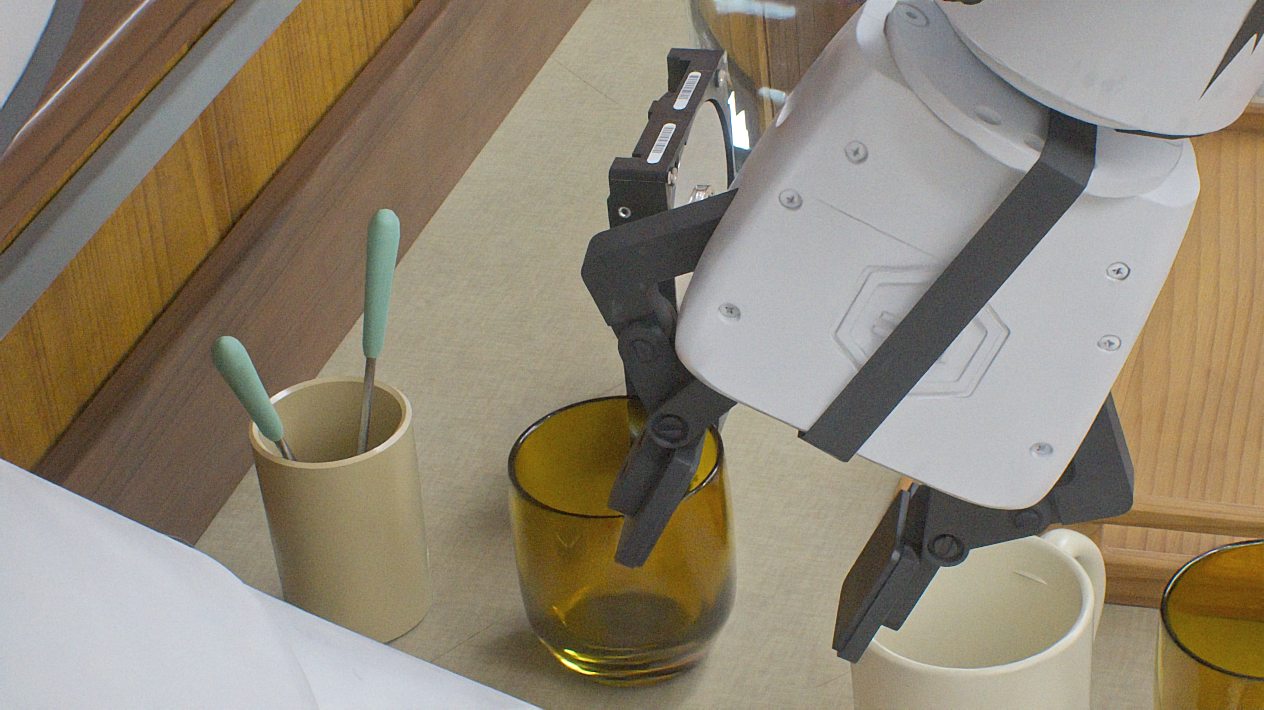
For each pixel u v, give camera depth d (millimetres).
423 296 1368
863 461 1236
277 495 1128
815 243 723
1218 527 1113
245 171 1281
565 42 1562
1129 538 1165
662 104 1188
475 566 1198
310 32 1324
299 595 1153
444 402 1296
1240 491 1184
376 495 1125
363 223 1347
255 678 402
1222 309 1292
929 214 713
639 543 795
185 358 1196
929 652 1056
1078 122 704
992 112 697
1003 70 688
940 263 719
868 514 1206
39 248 1093
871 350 737
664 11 1582
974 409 742
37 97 251
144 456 1171
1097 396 738
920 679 976
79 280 1152
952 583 1043
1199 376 1252
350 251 1337
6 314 1075
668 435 778
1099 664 1118
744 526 1206
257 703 398
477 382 1307
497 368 1314
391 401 1151
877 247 720
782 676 1128
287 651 418
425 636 1164
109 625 374
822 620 1153
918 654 1055
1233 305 1294
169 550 414
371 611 1150
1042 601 1034
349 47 1365
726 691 1123
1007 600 1043
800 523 1205
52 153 684
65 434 1145
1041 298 722
